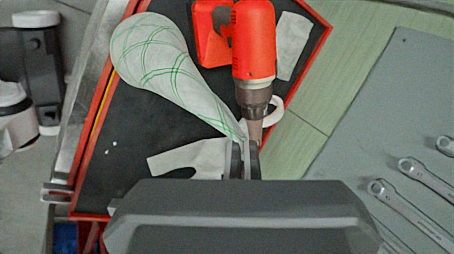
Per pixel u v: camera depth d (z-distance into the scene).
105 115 0.492
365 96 0.545
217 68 0.550
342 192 0.102
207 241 0.087
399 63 0.499
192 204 0.099
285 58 0.612
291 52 0.612
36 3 1.052
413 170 0.416
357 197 0.110
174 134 0.582
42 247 1.556
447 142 0.402
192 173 0.668
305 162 0.644
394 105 0.491
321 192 0.102
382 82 0.521
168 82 0.222
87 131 0.528
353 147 0.541
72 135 0.517
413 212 0.401
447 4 0.427
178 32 0.354
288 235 0.088
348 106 0.585
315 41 0.639
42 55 0.998
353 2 0.633
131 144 0.544
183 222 0.093
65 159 0.534
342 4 0.660
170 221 0.093
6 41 0.937
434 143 0.418
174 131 0.578
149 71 0.246
